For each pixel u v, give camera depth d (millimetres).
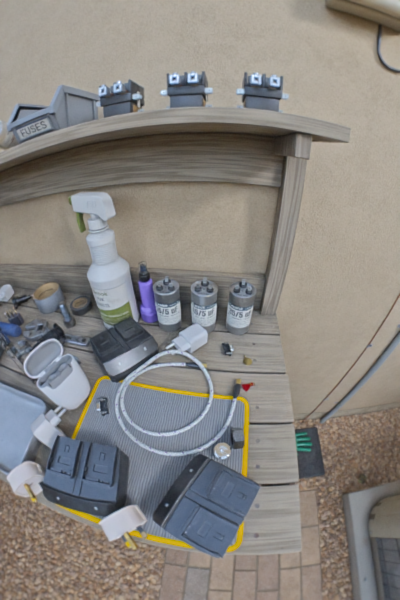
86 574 378
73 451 213
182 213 443
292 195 341
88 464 203
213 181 363
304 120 175
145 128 219
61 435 247
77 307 496
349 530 485
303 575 388
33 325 445
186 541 140
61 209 455
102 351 354
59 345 317
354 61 203
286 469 236
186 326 481
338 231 415
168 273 492
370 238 408
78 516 169
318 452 839
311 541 504
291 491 208
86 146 333
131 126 199
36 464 196
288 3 163
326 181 359
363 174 331
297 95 271
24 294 566
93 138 242
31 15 165
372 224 388
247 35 215
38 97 286
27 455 205
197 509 167
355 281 481
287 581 380
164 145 330
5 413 266
